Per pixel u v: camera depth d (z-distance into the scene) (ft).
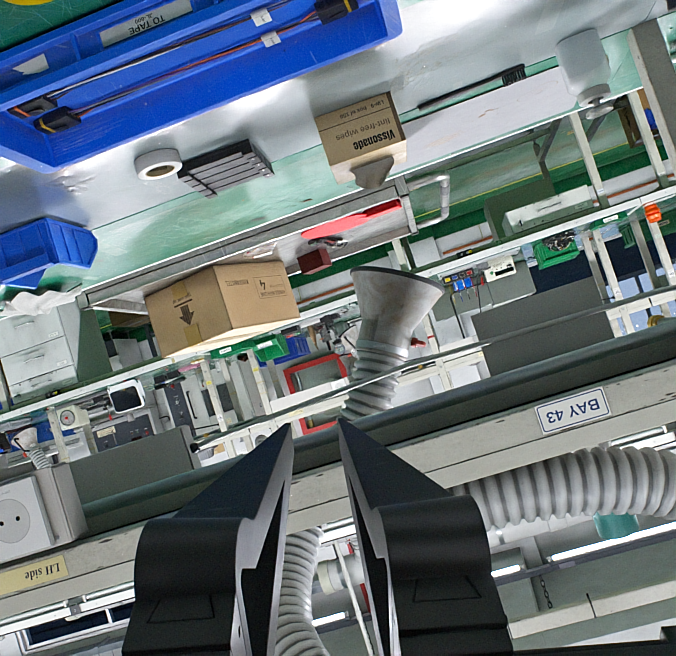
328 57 2.605
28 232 3.779
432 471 2.628
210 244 5.677
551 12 3.260
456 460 2.617
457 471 2.613
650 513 3.023
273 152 3.918
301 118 3.561
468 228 24.513
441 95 3.874
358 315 16.531
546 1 3.128
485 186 20.997
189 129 3.262
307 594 4.051
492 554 23.411
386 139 3.567
